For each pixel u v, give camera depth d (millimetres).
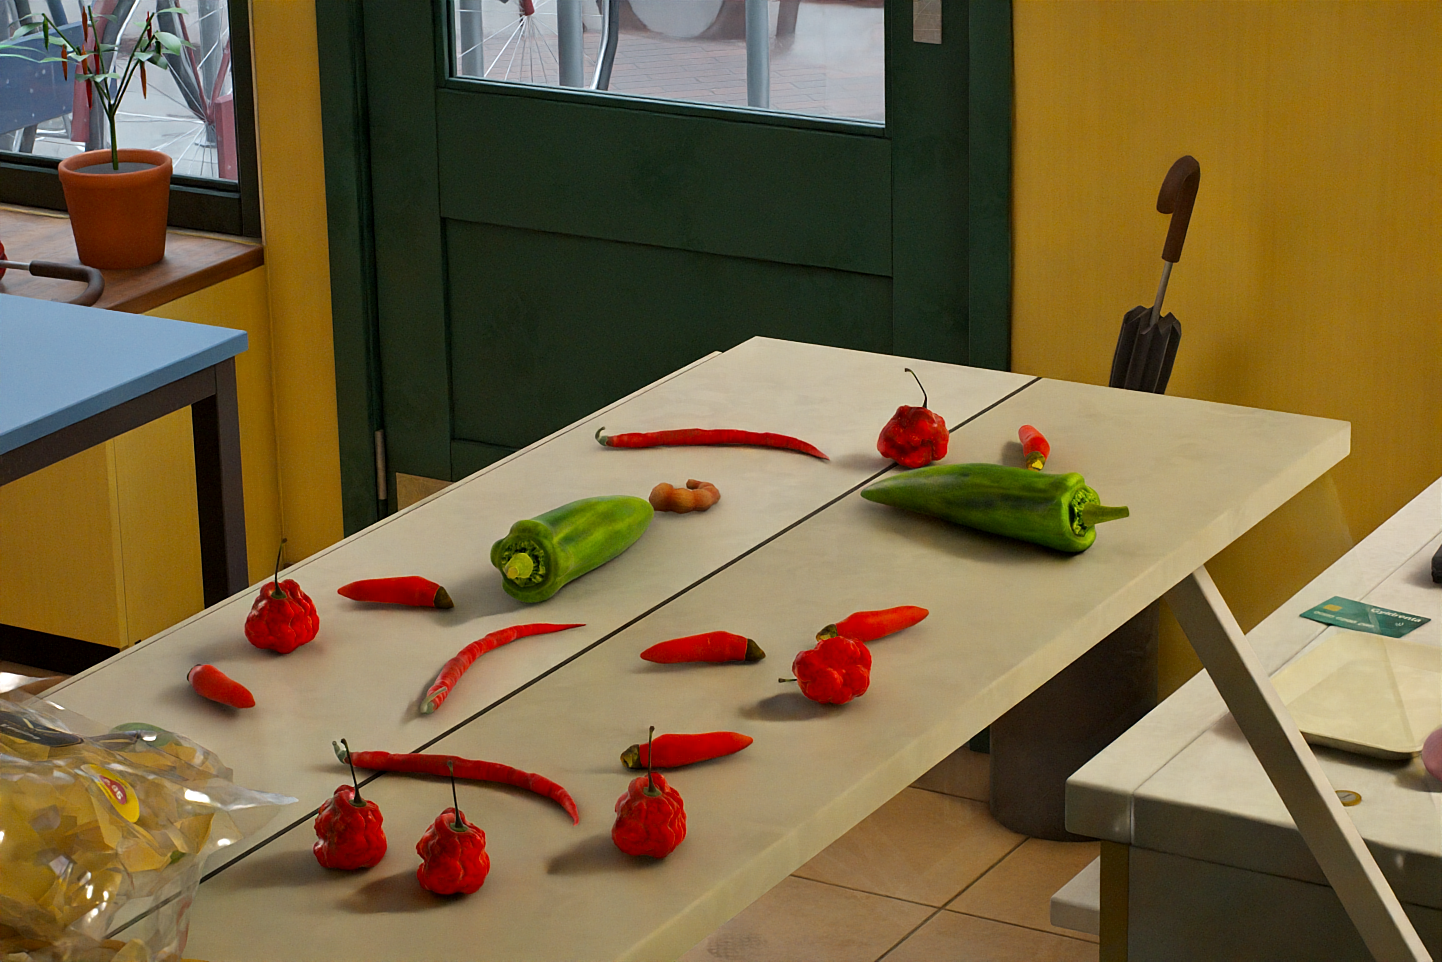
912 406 2356
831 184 4959
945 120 4845
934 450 2350
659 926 1735
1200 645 2381
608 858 1807
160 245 5374
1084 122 4732
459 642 2086
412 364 5394
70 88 7796
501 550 2139
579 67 7104
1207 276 4704
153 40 5268
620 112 5097
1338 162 4573
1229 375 4726
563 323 5254
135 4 6899
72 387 3671
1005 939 4510
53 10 7782
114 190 5294
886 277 4968
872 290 4985
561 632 2097
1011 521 2201
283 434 5536
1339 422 2426
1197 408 2461
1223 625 2370
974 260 4852
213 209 5519
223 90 8467
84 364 3744
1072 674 4702
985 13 4747
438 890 1760
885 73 4878
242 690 1988
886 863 4725
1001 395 2497
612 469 2368
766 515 2278
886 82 4881
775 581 2168
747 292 5085
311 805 1876
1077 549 2192
